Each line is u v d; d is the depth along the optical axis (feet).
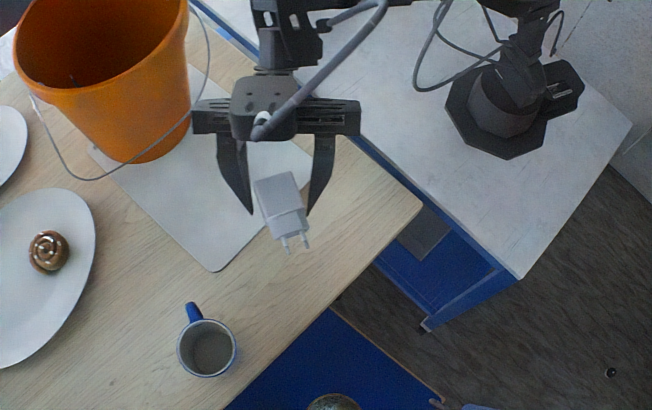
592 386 4.654
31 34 2.033
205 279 2.470
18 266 2.386
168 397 2.223
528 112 2.752
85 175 2.647
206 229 2.561
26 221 2.475
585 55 4.720
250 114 1.099
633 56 4.243
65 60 2.364
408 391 3.173
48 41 2.184
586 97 3.176
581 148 3.004
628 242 5.343
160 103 2.233
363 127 2.945
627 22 4.032
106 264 2.459
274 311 2.432
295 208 1.581
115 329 2.331
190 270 2.483
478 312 4.932
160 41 2.605
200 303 2.420
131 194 2.608
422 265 4.348
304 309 2.446
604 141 3.042
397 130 2.953
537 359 4.760
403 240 4.312
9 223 2.451
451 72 3.156
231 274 2.490
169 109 2.353
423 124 2.982
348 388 3.161
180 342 2.051
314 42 1.352
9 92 2.840
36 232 2.471
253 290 2.466
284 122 1.115
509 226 2.757
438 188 2.821
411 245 4.254
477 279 4.373
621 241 5.342
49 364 2.220
